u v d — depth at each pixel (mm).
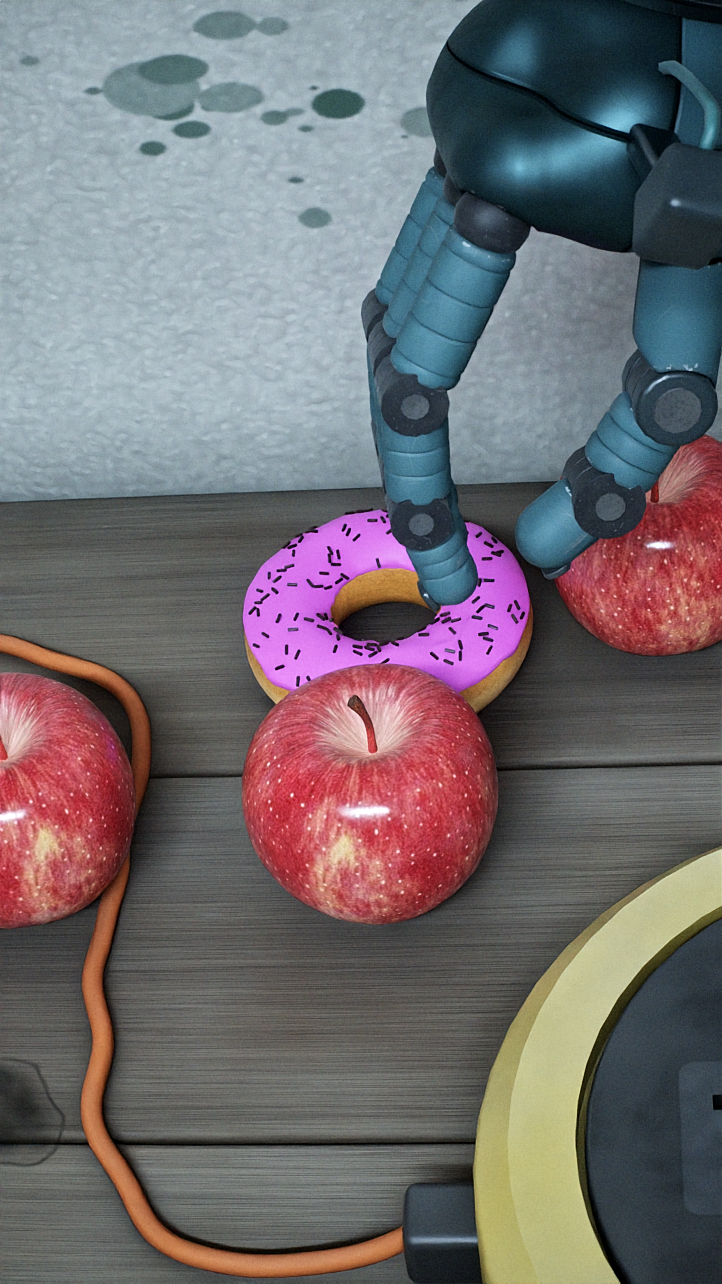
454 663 786
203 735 816
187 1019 726
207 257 836
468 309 555
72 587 879
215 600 866
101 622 863
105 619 864
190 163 807
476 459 900
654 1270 565
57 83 785
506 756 796
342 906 718
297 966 738
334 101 786
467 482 908
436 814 703
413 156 801
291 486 914
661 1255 568
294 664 793
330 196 815
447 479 584
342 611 832
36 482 919
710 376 609
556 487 632
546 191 537
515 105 544
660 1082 606
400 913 722
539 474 904
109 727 744
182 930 753
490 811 724
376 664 740
